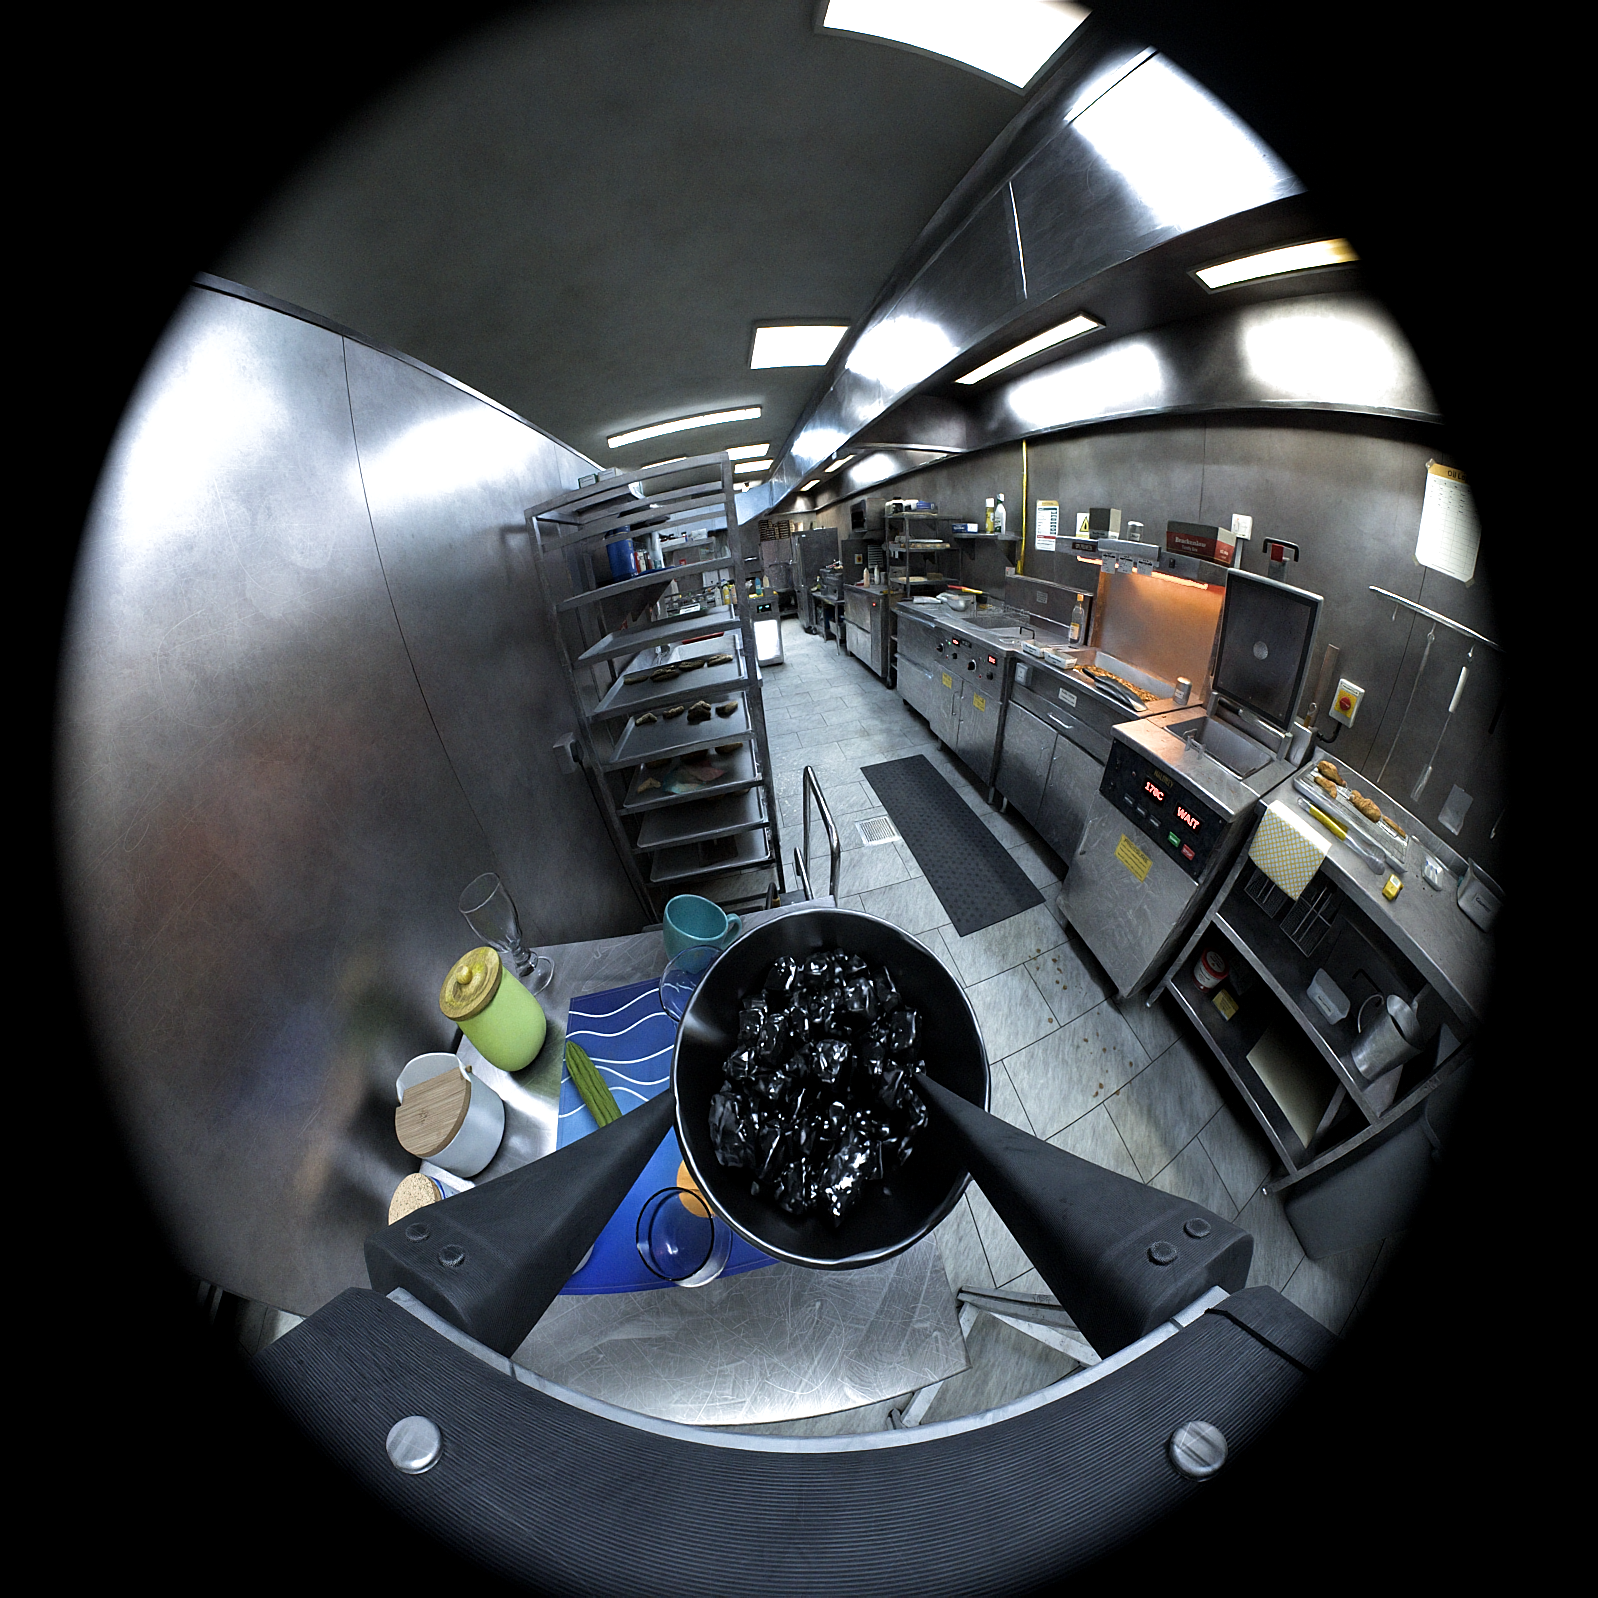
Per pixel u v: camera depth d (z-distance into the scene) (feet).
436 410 1.451
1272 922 2.050
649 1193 1.029
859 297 4.124
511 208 1.282
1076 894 4.167
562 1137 1.171
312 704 0.897
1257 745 2.533
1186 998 2.796
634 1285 0.768
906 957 0.531
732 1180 0.338
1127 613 4.682
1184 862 2.487
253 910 0.555
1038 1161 0.184
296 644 0.792
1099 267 1.114
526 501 2.848
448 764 1.848
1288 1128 1.200
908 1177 0.350
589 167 1.218
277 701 0.717
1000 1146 0.219
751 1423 0.444
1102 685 3.904
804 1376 0.554
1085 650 5.409
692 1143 0.345
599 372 5.181
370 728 1.246
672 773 4.750
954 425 7.661
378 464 1.095
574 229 1.882
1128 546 3.378
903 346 3.987
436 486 1.610
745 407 8.850
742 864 5.003
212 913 0.389
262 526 0.524
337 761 1.037
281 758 0.740
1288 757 2.206
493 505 2.309
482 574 2.234
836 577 15.719
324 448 0.728
